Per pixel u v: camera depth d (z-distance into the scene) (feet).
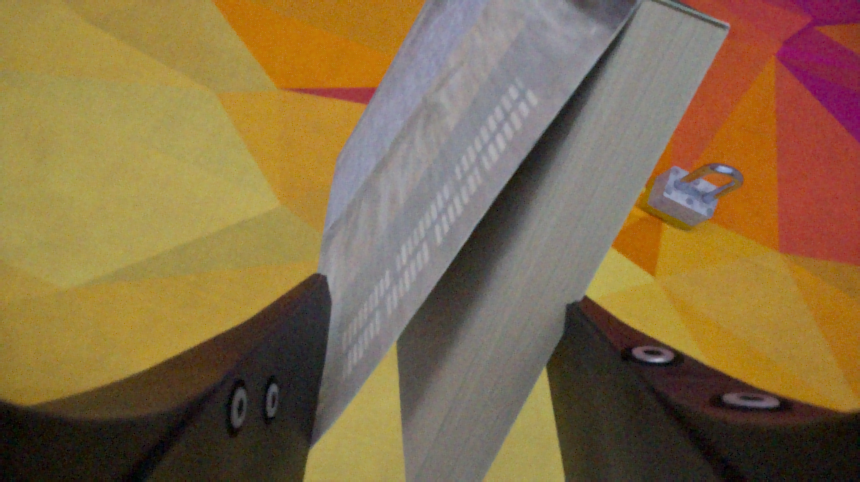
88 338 1.413
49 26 1.532
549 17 0.414
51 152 1.476
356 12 1.683
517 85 0.409
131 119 1.524
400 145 0.606
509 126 0.391
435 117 0.541
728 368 1.675
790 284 1.757
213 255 1.496
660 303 1.676
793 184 1.823
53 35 1.530
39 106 1.492
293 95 1.608
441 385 0.465
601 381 0.335
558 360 0.434
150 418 0.214
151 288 1.457
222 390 0.272
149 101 1.540
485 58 0.491
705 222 1.748
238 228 1.519
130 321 1.436
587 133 0.352
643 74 0.339
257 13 1.633
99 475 0.185
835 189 1.845
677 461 0.241
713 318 1.695
